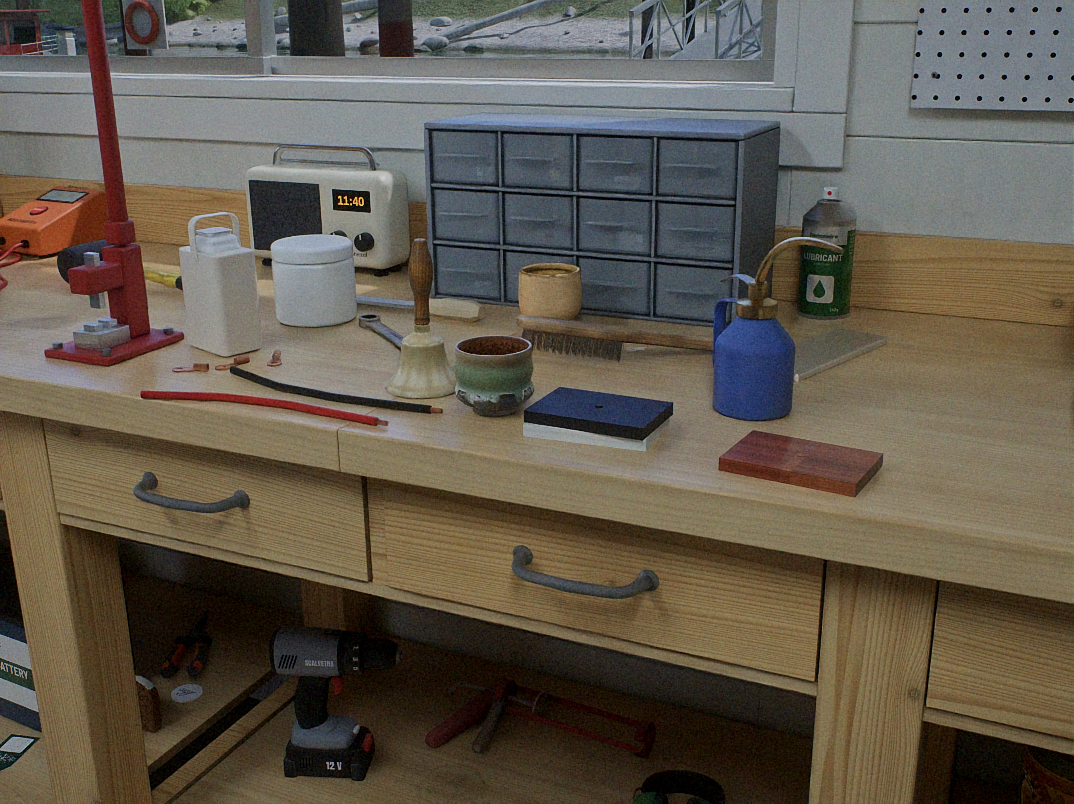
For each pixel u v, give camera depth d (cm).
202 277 135.6
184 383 127.8
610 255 150.5
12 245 195.3
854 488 95.9
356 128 182.7
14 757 177.4
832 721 103.8
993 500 95.2
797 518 95.2
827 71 150.0
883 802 104.0
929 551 91.2
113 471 134.3
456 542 116.0
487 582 115.8
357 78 186.8
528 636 198.8
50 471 139.3
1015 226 147.0
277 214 180.7
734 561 103.3
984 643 95.7
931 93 144.4
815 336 143.0
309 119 185.9
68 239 196.7
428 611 206.8
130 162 205.9
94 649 149.5
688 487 98.8
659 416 109.2
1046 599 88.5
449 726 179.7
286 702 194.5
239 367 133.3
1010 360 132.4
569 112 166.7
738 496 97.0
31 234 192.0
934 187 149.7
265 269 183.8
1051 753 143.3
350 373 130.6
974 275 148.7
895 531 92.0
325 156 188.1
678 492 99.2
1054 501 94.9
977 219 148.6
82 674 148.2
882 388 123.3
